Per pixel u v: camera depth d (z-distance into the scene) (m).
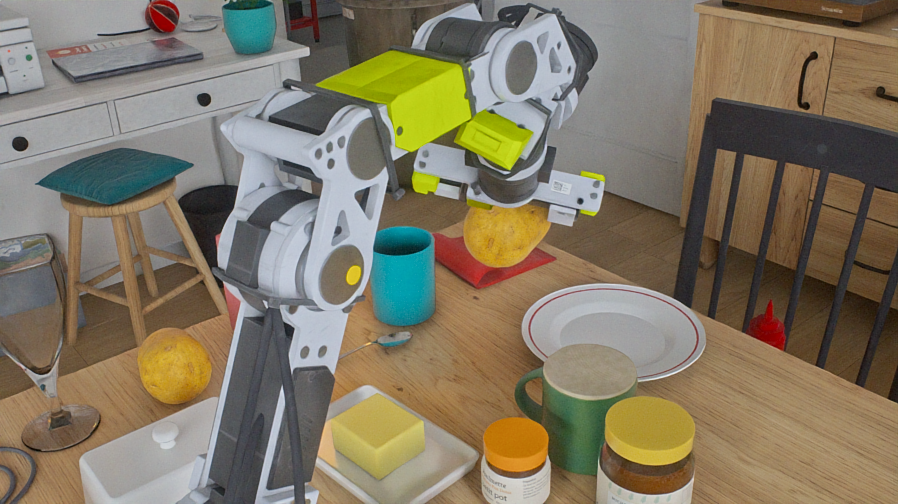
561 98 0.663
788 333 1.376
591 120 3.187
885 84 2.029
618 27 2.948
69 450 0.862
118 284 2.743
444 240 1.189
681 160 2.928
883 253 2.166
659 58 2.874
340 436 0.820
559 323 1.022
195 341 0.916
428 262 1.022
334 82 0.552
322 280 0.501
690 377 0.935
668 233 2.927
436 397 0.920
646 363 0.950
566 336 1.003
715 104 1.359
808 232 1.319
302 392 0.527
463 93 0.568
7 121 1.868
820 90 2.159
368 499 0.766
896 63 1.994
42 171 2.499
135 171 2.209
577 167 3.302
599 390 0.772
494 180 0.709
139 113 2.087
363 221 0.517
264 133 0.497
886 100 2.039
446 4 2.989
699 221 1.435
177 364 0.883
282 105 0.527
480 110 0.593
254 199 0.523
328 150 0.479
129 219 2.466
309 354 0.528
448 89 0.555
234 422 0.548
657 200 3.063
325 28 5.802
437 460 0.821
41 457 0.854
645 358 0.958
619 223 3.008
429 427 0.856
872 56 2.032
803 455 0.819
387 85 0.538
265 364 0.533
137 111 2.082
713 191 2.510
